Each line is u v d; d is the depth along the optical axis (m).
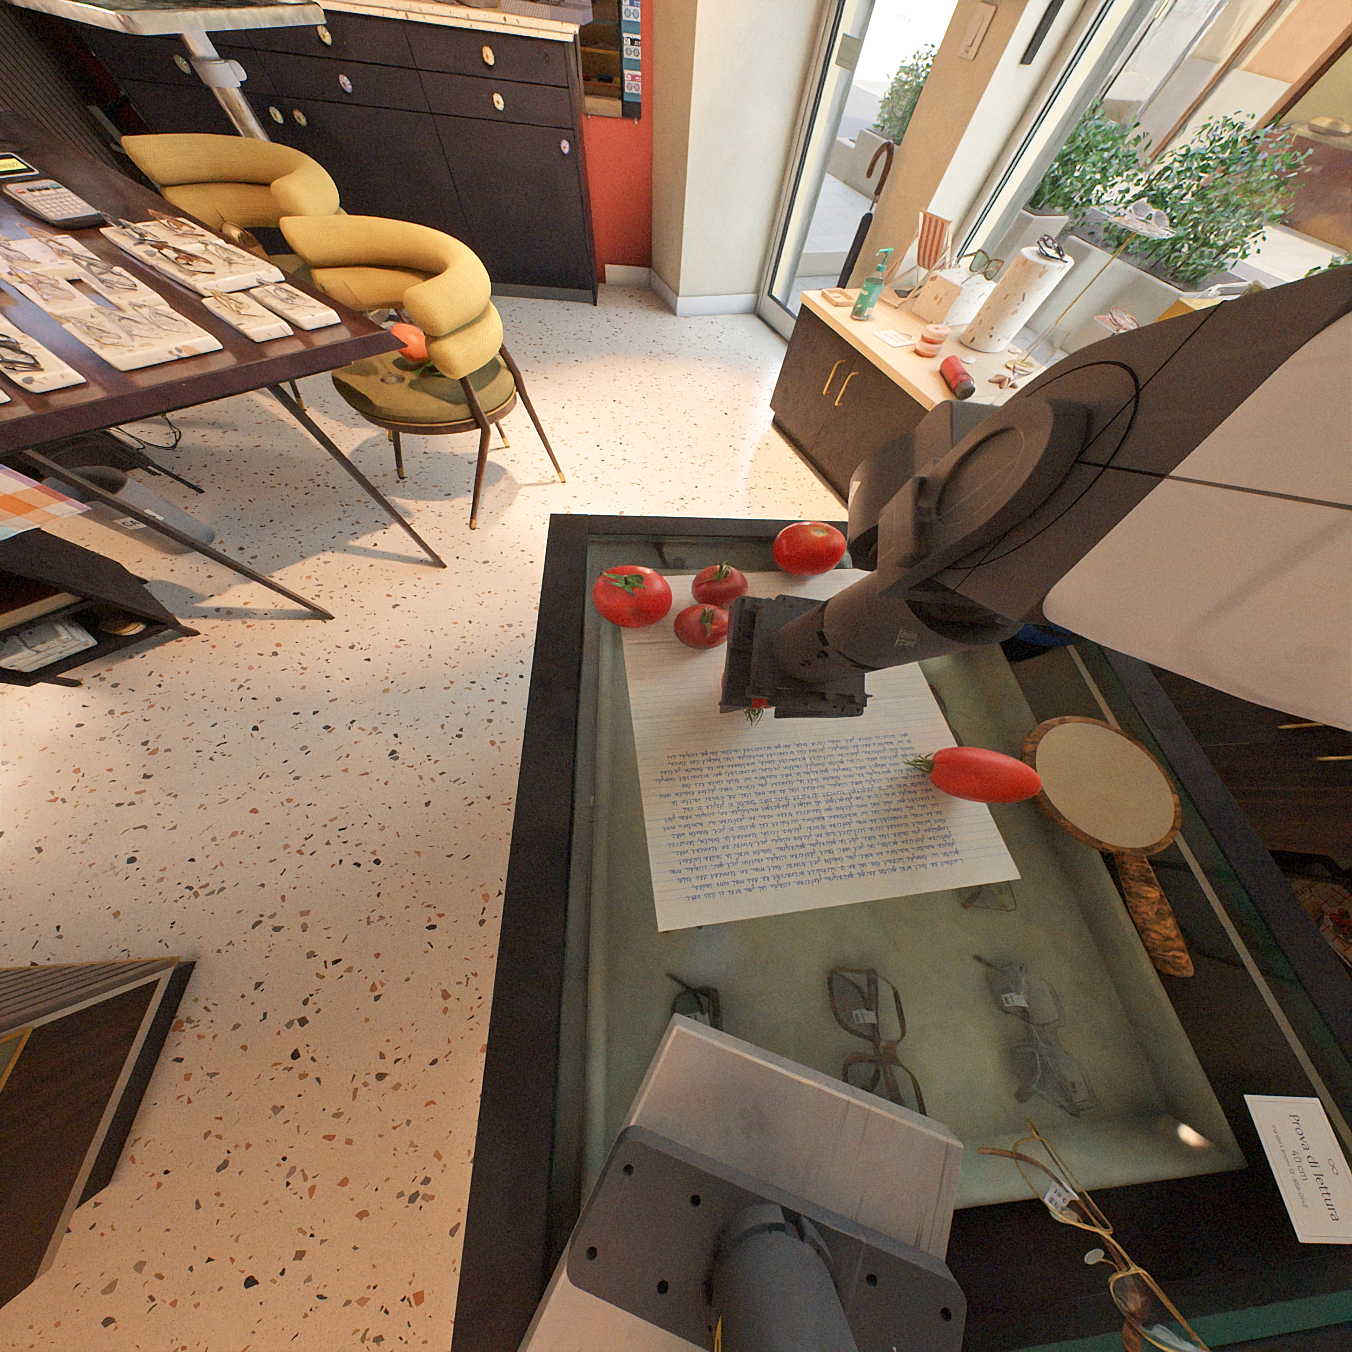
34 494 0.666
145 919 0.917
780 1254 0.180
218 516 1.444
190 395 0.690
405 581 1.383
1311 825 0.830
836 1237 0.196
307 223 0.960
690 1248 0.190
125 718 1.109
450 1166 0.784
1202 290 2.089
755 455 1.839
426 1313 0.704
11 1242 0.604
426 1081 0.835
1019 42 1.019
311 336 0.752
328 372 1.865
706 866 0.288
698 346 2.227
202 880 0.958
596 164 1.996
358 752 1.118
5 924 0.894
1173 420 0.055
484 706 1.206
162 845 0.984
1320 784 0.796
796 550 0.367
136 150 1.098
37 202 0.830
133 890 0.939
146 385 0.655
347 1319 0.695
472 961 0.930
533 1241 0.204
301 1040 0.848
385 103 1.624
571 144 1.744
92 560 1.127
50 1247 0.642
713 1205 0.197
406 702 1.192
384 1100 0.817
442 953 0.932
